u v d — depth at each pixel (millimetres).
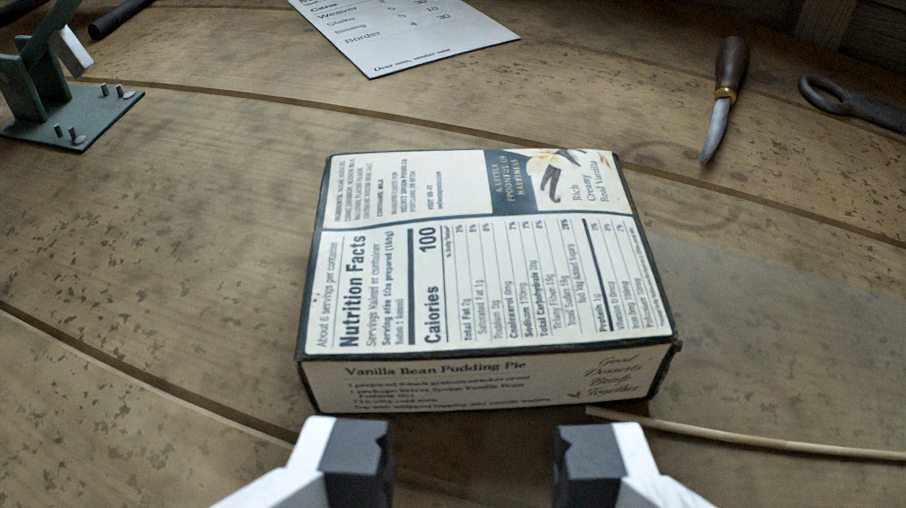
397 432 173
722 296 212
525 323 158
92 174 255
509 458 168
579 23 370
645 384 173
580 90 308
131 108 295
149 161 261
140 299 203
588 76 319
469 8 375
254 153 264
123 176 253
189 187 247
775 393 183
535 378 164
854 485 157
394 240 178
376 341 155
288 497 77
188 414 173
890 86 361
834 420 174
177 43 351
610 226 181
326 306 162
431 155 204
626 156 269
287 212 237
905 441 166
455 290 165
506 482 163
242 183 249
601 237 177
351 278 169
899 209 256
